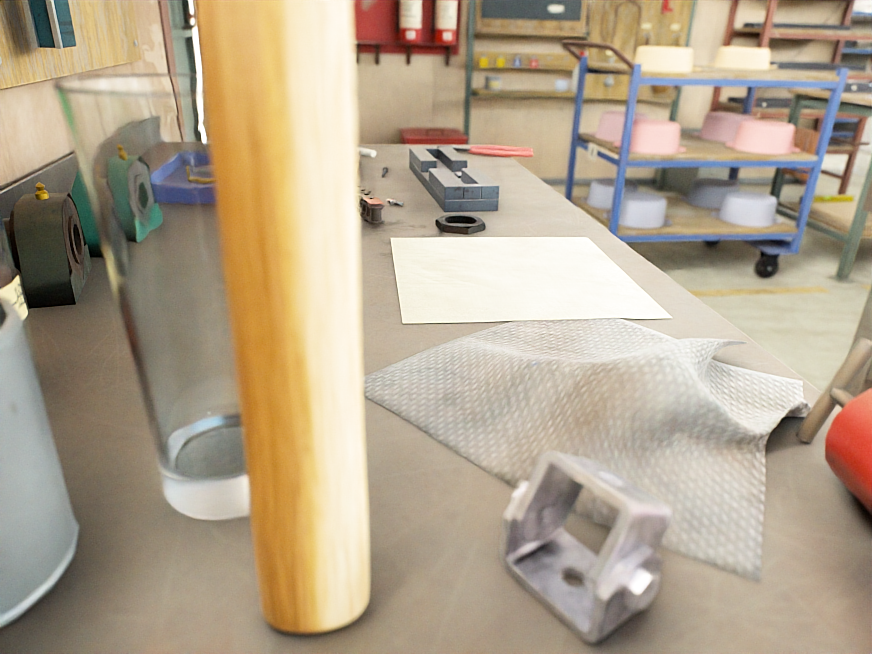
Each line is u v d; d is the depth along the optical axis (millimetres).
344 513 206
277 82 149
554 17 4101
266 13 143
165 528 272
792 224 3962
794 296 2869
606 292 526
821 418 334
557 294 517
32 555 229
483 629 231
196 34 7922
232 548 262
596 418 311
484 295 511
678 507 291
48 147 703
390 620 233
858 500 301
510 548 253
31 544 228
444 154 913
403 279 539
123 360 402
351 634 227
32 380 230
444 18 4025
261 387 182
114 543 263
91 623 228
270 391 182
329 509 202
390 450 326
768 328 2549
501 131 4544
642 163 2679
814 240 3665
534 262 586
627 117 2586
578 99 3111
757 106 4304
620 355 422
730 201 2961
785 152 2801
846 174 4551
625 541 217
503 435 333
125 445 323
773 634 232
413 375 389
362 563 221
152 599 238
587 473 229
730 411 364
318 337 178
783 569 261
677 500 296
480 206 745
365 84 4282
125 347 418
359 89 4289
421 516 283
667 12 4194
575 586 250
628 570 216
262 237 163
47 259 463
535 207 773
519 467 309
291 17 144
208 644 222
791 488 307
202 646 221
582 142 3067
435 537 271
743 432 320
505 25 4080
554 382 345
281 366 179
